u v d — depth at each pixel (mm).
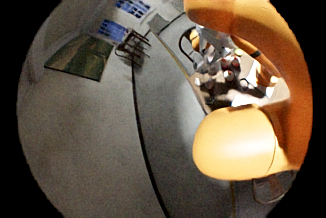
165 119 1236
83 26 967
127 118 1510
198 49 329
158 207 806
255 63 287
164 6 1608
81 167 534
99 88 1305
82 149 676
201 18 52
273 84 188
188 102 1036
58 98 589
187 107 1034
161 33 2593
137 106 1830
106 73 1578
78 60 1007
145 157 1327
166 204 863
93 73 1258
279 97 177
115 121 1293
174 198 825
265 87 249
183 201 723
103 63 1563
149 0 1272
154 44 1936
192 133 930
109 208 393
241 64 374
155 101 1450
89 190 411
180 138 1021
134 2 1262
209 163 58
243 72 367
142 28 2316
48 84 419
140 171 1117
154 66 1679
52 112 458
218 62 494
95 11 786
